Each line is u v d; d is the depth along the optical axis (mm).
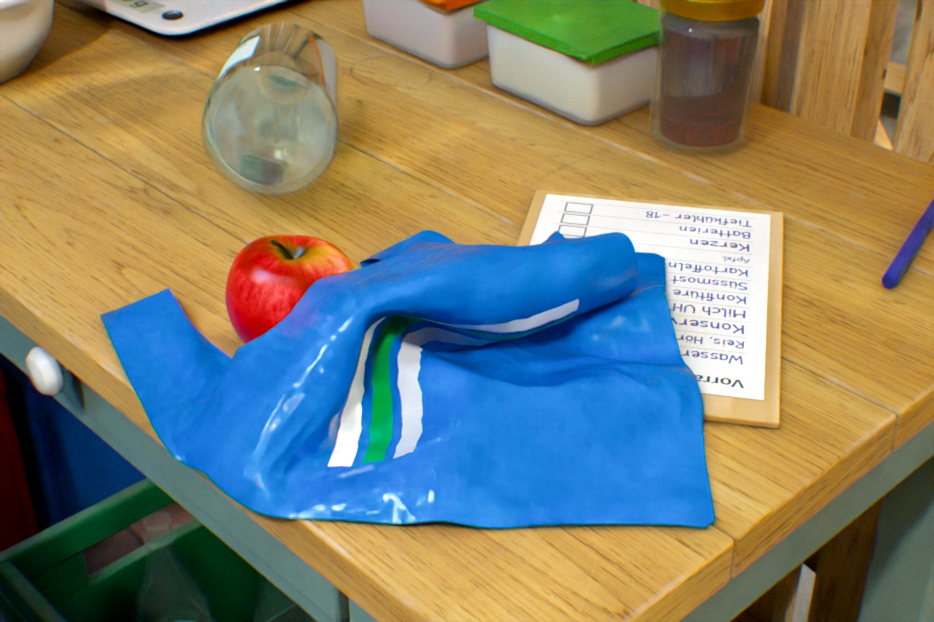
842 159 971
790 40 1222
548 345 753
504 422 661
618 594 599
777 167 960
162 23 1155
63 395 962
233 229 884
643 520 634
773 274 825
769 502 652
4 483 1659
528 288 698
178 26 1149
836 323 787
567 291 711
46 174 952
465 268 686
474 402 666
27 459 1723
